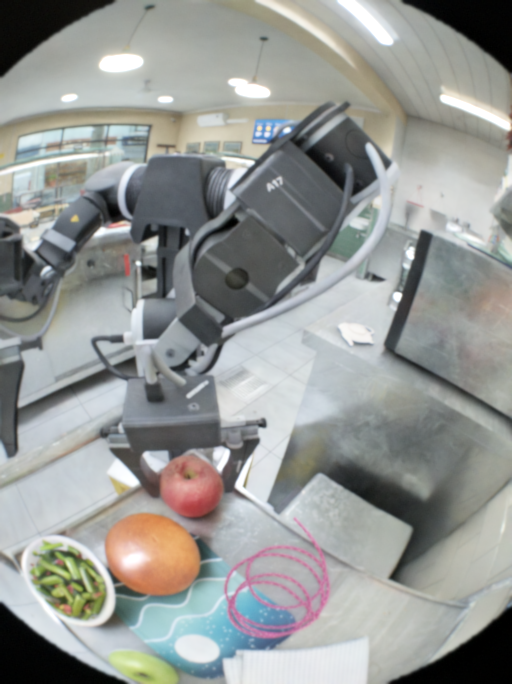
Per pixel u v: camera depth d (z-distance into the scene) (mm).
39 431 1212
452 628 127
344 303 3264
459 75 1094
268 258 209
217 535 311
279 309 192
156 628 173
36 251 368
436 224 3657
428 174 3412
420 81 1733
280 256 210
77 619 124
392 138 3036
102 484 1088
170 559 228
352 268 167
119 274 1424
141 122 5296
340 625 200
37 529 757
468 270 455
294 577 268
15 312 992
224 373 1927
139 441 183
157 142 5979
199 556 253
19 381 197
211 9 965
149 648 140
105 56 1611
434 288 516
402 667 82
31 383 1182
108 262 1292
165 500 301
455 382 538
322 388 696
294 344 2357
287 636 187
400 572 675
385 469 644
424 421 544
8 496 812
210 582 249
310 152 195
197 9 933
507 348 436
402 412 574
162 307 241
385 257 3866
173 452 750
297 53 1980
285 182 188
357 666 118
